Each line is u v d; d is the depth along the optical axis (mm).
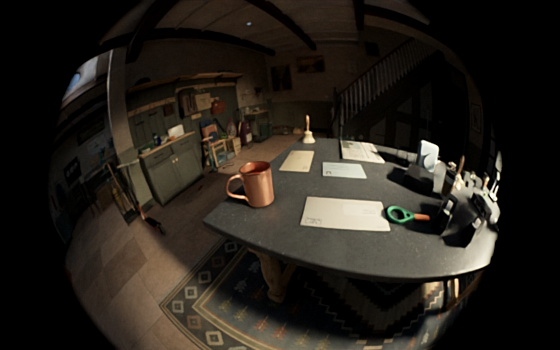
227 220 385
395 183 436
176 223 1529
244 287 902
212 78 2454
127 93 1016
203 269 1028
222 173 2534
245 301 805
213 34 1655
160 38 938
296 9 1135
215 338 535
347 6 763
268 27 1869
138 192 1619
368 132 2815
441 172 448
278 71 3868
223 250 1202
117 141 1166
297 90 4003
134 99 1257
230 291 872
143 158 1431
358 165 572
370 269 217
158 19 426
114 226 1429
